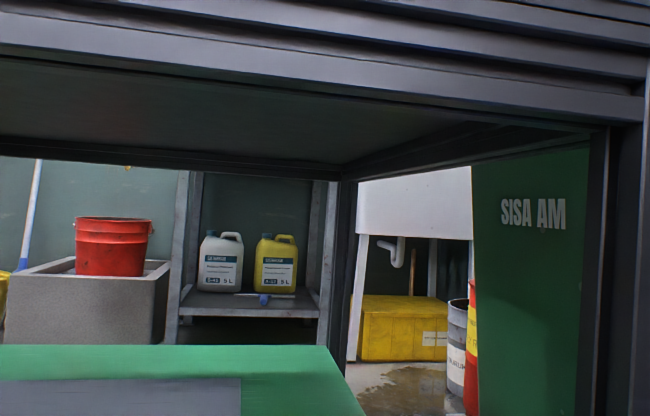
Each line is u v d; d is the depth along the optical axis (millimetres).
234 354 1046
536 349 685
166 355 1010
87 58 219
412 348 1718
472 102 255
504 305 772
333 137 697
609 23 261
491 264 814
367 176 896
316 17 237
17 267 1985
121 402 496
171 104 528
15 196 1988
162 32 222
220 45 227
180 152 1050
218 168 1067
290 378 924
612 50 273
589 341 308
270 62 231
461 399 1405
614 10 261
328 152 895
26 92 514
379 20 244
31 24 209
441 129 573
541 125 304
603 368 303
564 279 623
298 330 2057
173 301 1582
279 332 2006
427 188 1702
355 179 1004
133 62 220
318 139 729
